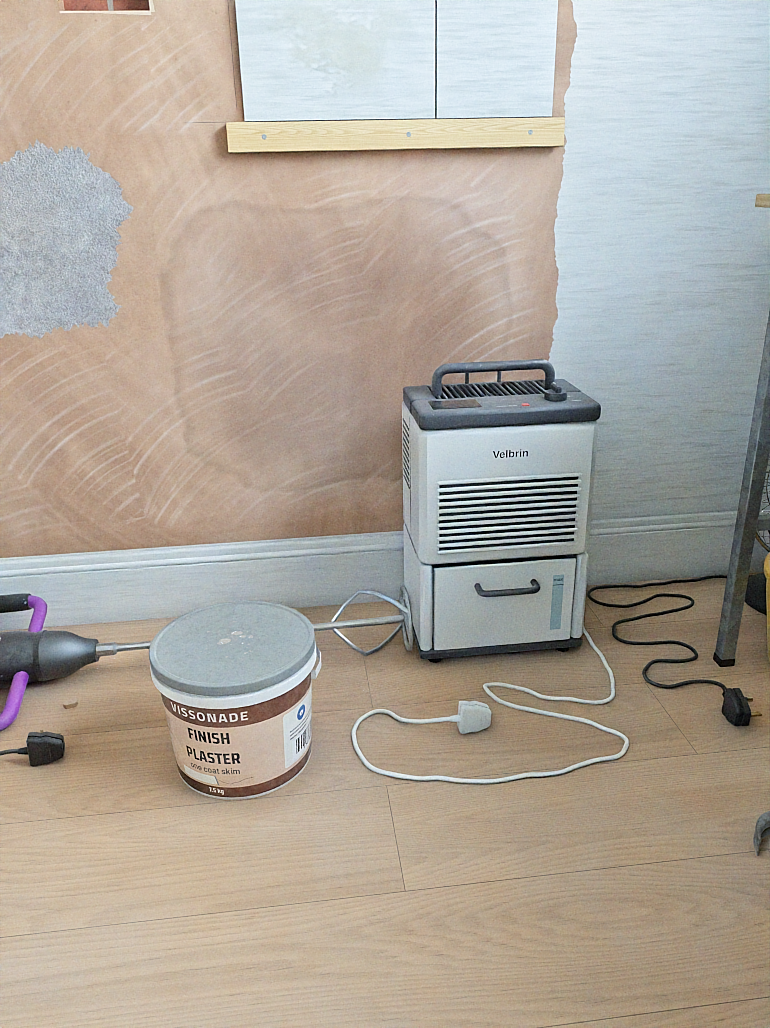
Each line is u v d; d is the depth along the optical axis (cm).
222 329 144.5
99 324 141.7
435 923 94.5
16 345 141.4
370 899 97.9
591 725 128.1
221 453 153.2
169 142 132.3
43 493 152.1
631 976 87.7
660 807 111.1
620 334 153.8
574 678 140.3
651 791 114.0
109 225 135.9
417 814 110.9
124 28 125.5
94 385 145.7
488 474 131.7
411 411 136.2
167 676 107.2
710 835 106.2
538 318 150.7
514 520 135.0
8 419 146.1
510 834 107.1
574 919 94.6
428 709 132.9
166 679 107.3
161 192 135.0
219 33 127.3
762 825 104.0
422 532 135.1
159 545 158.9
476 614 141.6
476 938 92.5
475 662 145.6
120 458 151.3
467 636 143.1
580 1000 85.3
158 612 162.4
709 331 155.7
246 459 154.3
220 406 149.8
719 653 142.4
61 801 114.8
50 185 132.5
